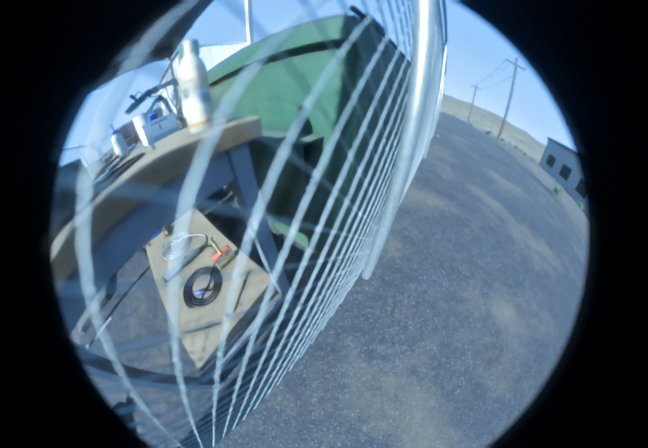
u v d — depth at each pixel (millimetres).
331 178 516
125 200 120
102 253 108
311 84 339
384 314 722
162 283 72
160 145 232
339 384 520
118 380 106
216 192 1518
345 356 602
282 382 525
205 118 188
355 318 719
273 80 379
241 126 219
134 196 129
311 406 456
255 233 380
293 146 394
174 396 382
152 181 145
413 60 214
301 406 456
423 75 225
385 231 589
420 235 1061
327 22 179
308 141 393
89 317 425
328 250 789
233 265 728
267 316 600
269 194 801
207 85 163
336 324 703
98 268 103
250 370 550
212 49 1954
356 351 614
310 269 910
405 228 1110
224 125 211
